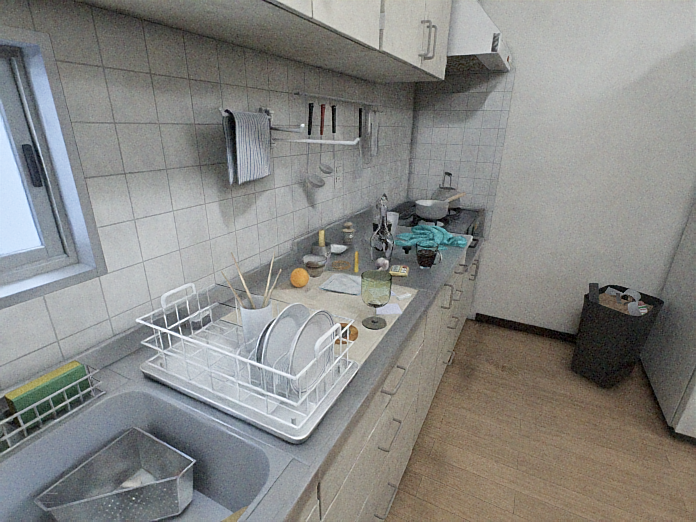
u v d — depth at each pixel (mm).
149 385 791
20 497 636
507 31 2138
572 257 2364
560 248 2379
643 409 1936
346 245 1734
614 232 2217
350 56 1182
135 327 902
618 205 2165
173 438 770
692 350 1700
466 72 2266
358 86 1735
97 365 828
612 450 1685
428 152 2558
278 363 759
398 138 2343
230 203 1125
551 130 2195
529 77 2161
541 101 2172
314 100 1430
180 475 689
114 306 852
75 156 726
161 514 714
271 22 802
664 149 1991
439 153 2526
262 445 649
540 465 1604
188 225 999
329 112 1544
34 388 669
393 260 1552
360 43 1001
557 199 2297
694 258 1856
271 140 1202
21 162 734
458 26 1666
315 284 1301
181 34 882
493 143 2355
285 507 541
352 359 890
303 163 1439
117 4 697
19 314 689
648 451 1684
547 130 2205
